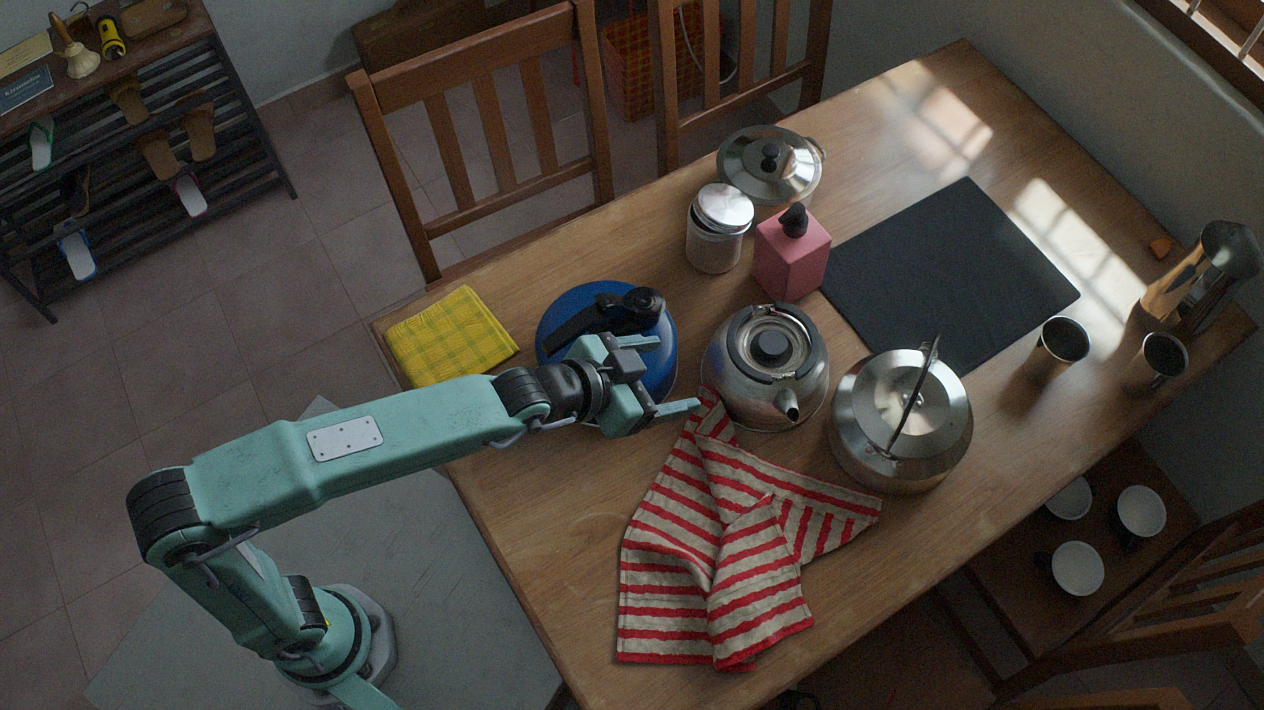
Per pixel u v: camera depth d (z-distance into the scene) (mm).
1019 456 1178
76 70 1713
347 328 2136
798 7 2055
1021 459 1176
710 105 1707
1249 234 1140
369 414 788
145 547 672
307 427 757
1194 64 1214
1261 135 1159
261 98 2360
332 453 749
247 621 858
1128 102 1355
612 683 1037
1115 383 1233
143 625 1204
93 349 2106
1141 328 1278
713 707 1024
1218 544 1274
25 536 1863
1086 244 1352
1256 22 1163
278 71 2323
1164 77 1266
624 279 1313
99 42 1778
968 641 1592
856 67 1977
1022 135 1462
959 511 1141
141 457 1966
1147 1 1255
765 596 1052
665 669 1046
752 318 1183
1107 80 1372
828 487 1154
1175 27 1234
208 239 2269
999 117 1481
